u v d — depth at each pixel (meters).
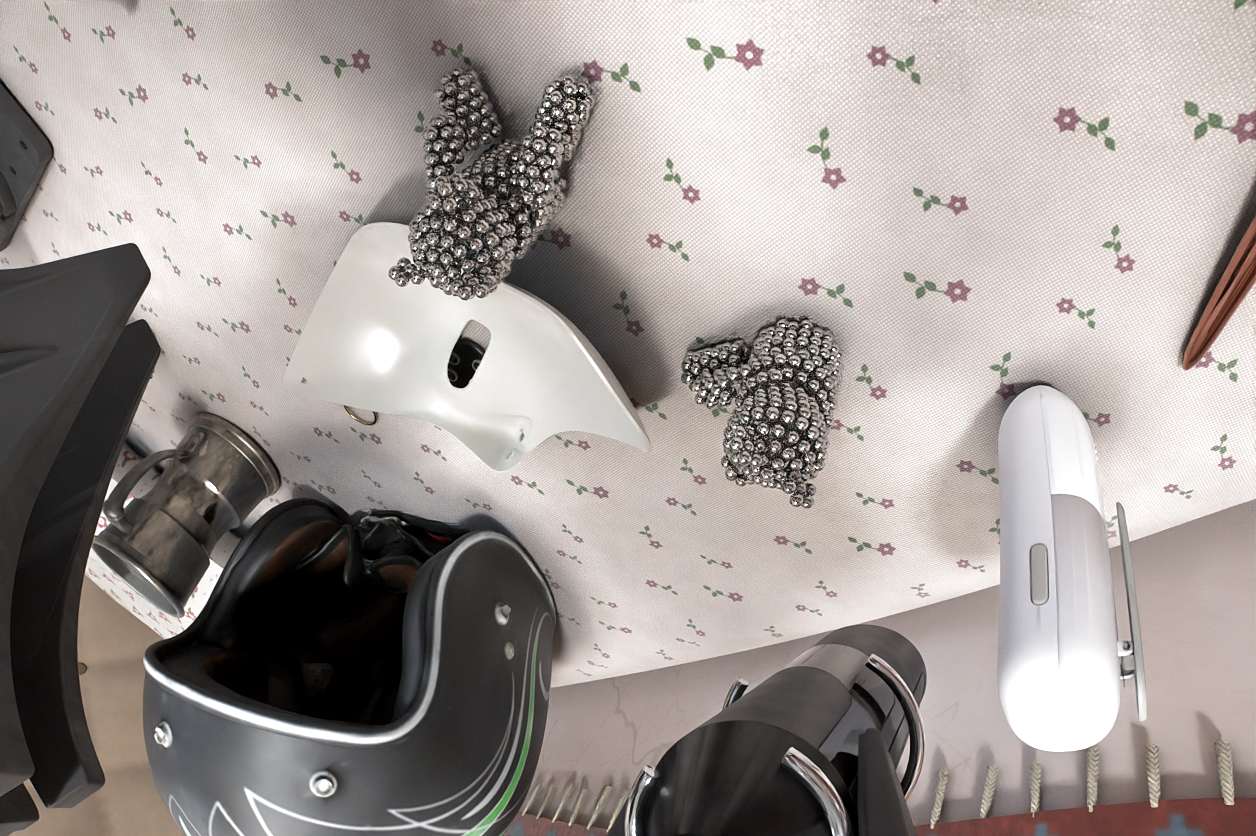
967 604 0.420
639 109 0.231
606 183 0.259
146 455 0.643
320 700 0.498
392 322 0.339
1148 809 0.243
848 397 0.286
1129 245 0.195
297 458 0.501
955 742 0.358
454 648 0.378
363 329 0.340
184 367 0.479
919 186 0.215
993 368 0.251
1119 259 0.200
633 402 0.335
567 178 0.262
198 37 0.268
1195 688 0.264
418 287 0.319
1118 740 0.280
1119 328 0.217
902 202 0.221
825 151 0.218
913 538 0.333
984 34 0.174
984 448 0.276
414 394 0.353
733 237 0.256
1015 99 0.182
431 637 0.368
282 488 0.554
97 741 0.793
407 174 0.288
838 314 0.262
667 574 0.431
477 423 0.366
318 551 0.489
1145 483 0.255
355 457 0.467
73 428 0.152
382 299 0.330
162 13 0.264
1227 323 0.197
